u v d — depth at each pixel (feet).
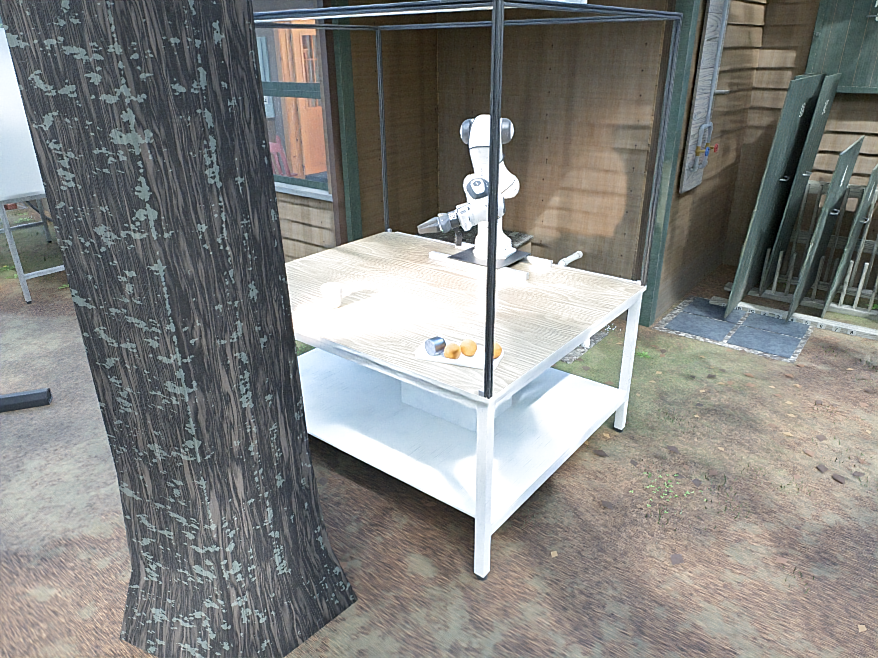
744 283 14.220
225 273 4.974
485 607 6.834
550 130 13.570
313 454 9.459
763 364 11.946
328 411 9.130
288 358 5.676
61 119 4.407
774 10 14.856
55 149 4.549
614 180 13.050
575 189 13.676
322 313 8.162
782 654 6.264
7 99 13.876
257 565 6.017
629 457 9.295
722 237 16.970
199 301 4.876
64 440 9.880
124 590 7.110
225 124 4.635
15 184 14.399
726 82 13.824
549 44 12.947
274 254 5.261
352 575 7.272
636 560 7.432
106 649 6.409
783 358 12.136
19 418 10.493
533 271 9.592
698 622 6.623
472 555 7.537
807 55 14.741
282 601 6.274
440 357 6.810
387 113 13.903
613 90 12.451
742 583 7.096
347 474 9.004
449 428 8.684
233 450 5.509
